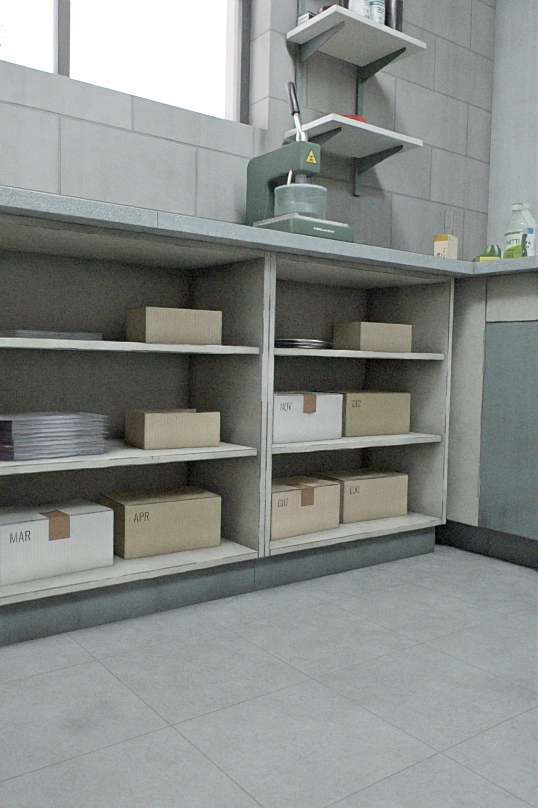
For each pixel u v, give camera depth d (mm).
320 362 2312
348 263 1881
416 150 2547
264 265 1718
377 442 2002
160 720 1149
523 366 2017
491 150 2796
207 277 1930
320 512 1971
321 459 2339
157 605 1638
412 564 2079
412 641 1500
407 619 1629
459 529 2281
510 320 2049
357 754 1062
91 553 1571
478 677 1334
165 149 1949
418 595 1801
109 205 1399
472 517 2167
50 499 1796
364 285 2289
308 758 1048
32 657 1379
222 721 1150
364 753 1065
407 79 2499
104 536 1590
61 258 1778
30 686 1258
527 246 2422
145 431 1667
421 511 2240
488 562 2118
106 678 1296
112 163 1859
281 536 1878
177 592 1668
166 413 1691
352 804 941
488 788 984
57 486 1805
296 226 1746
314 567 1923
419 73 2534
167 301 1964
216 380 1901
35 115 1733
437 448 2184
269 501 1767
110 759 1034
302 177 1858
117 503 1686
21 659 1369
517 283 2028
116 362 1883
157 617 1607
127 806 927
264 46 2159
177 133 1968
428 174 2592
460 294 2191
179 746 1073
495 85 2777
